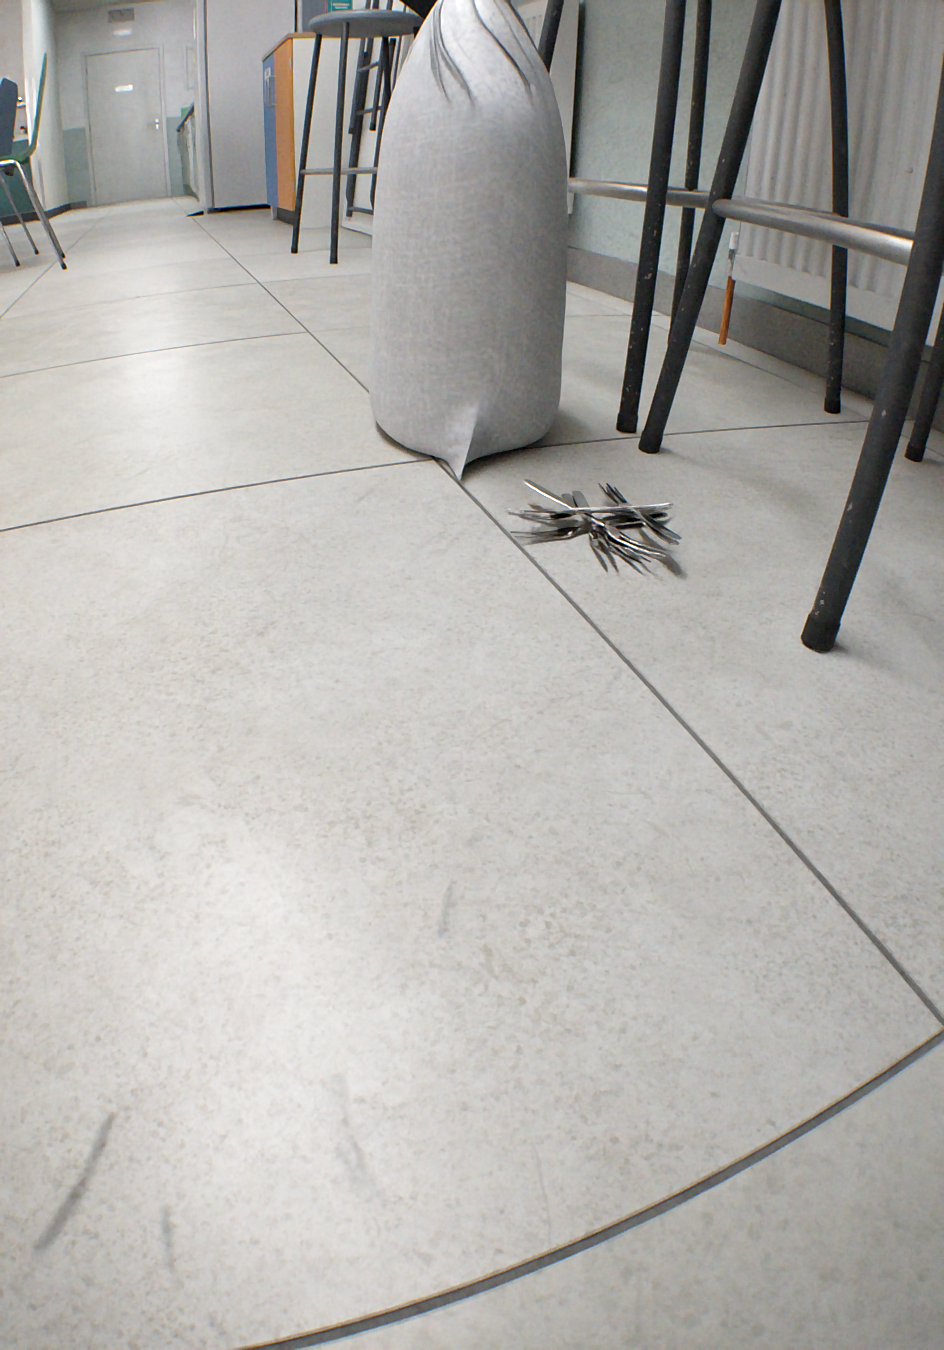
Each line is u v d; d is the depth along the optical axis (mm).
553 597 551
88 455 776
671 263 1459
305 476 724
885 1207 211
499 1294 197
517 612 533
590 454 790
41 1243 193
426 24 589
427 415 732
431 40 566
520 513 627
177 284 1793
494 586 561
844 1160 230
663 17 1228
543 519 625
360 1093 258
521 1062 271
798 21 855
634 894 339
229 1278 195
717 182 613
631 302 1607
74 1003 277
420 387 717
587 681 471
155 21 7195
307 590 550
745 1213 217
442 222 610
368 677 468
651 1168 234
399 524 640
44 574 563
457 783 397
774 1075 262
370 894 336
